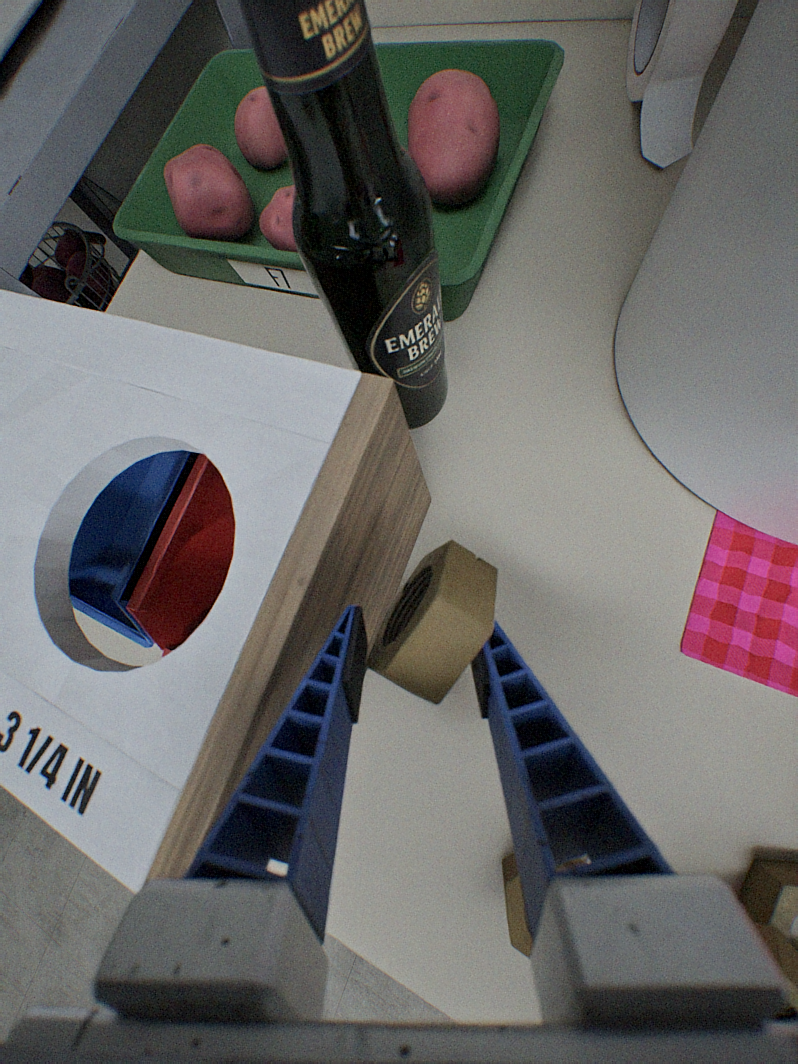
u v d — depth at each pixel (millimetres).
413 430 262
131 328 145
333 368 122
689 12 223
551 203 281
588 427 238
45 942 1118
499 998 184
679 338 168
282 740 83
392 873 205
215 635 110
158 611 207
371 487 130
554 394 247
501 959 187
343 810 217
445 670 96
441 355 209
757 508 186
